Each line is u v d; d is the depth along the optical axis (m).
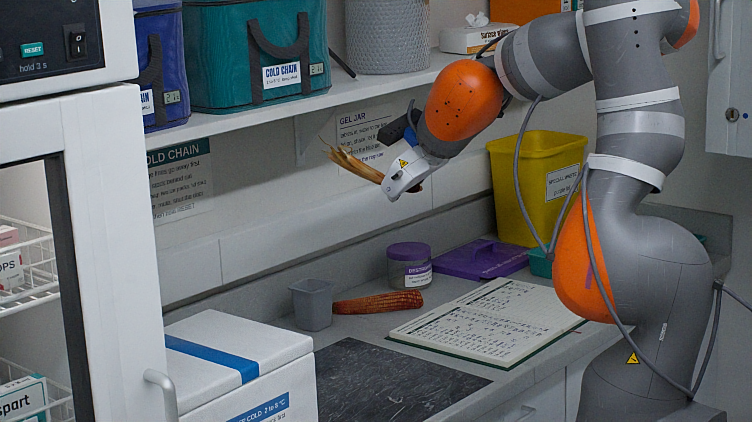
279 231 2.477
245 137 2.424
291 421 1.894
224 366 1.803
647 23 1.764
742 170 2.776
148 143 1.928
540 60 1.924
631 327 2.512
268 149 2.478
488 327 2.405
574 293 1.766
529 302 2.544
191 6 2.056
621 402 1.781
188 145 2.309
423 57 2.480
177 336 1.933
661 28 1.789
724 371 2.934
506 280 2.690
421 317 2.476
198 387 1.730
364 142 2.699
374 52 2.437
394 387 2.172
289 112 2.161
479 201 3.043
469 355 2.285
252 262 2.431
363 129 2.690
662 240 1.729
